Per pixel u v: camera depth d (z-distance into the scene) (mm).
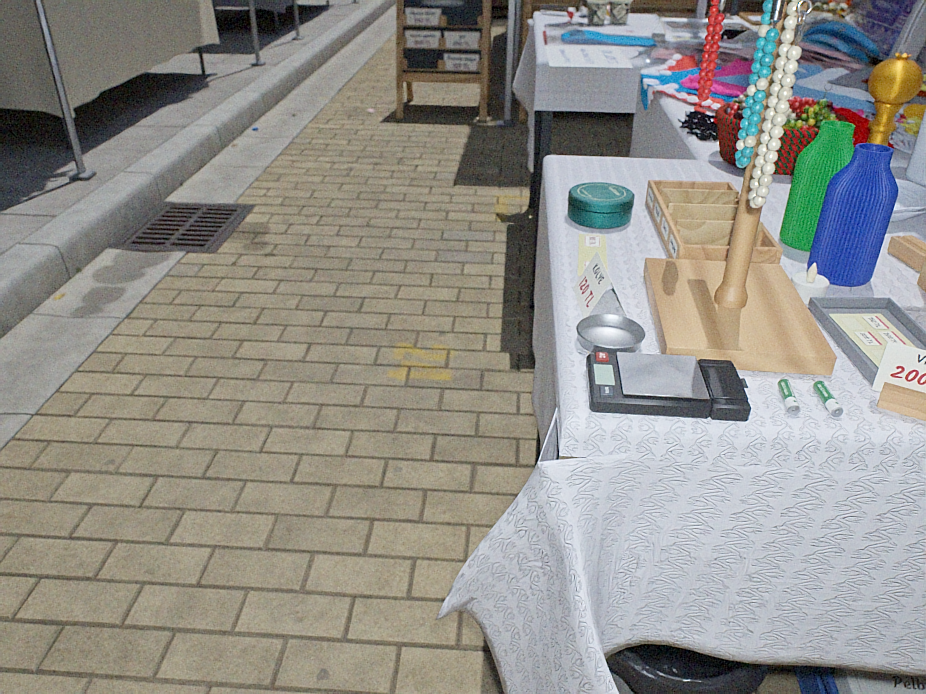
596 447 643
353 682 1260
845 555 690
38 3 2731
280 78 4764
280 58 5294
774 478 649
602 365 670
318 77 5348
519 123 4345
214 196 3260
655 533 709
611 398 627
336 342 2208
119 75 3615
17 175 3093
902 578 699
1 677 1259
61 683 1251
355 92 4957
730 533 688
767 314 748
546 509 663
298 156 3749
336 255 2736
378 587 1434
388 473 1713
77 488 1658
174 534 1543
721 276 821
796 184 919
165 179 3226
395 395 1980
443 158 3753
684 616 763
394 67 5682
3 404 1929
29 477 1686
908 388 641
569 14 2619
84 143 3482
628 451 643
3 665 1279
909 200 1062
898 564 690
